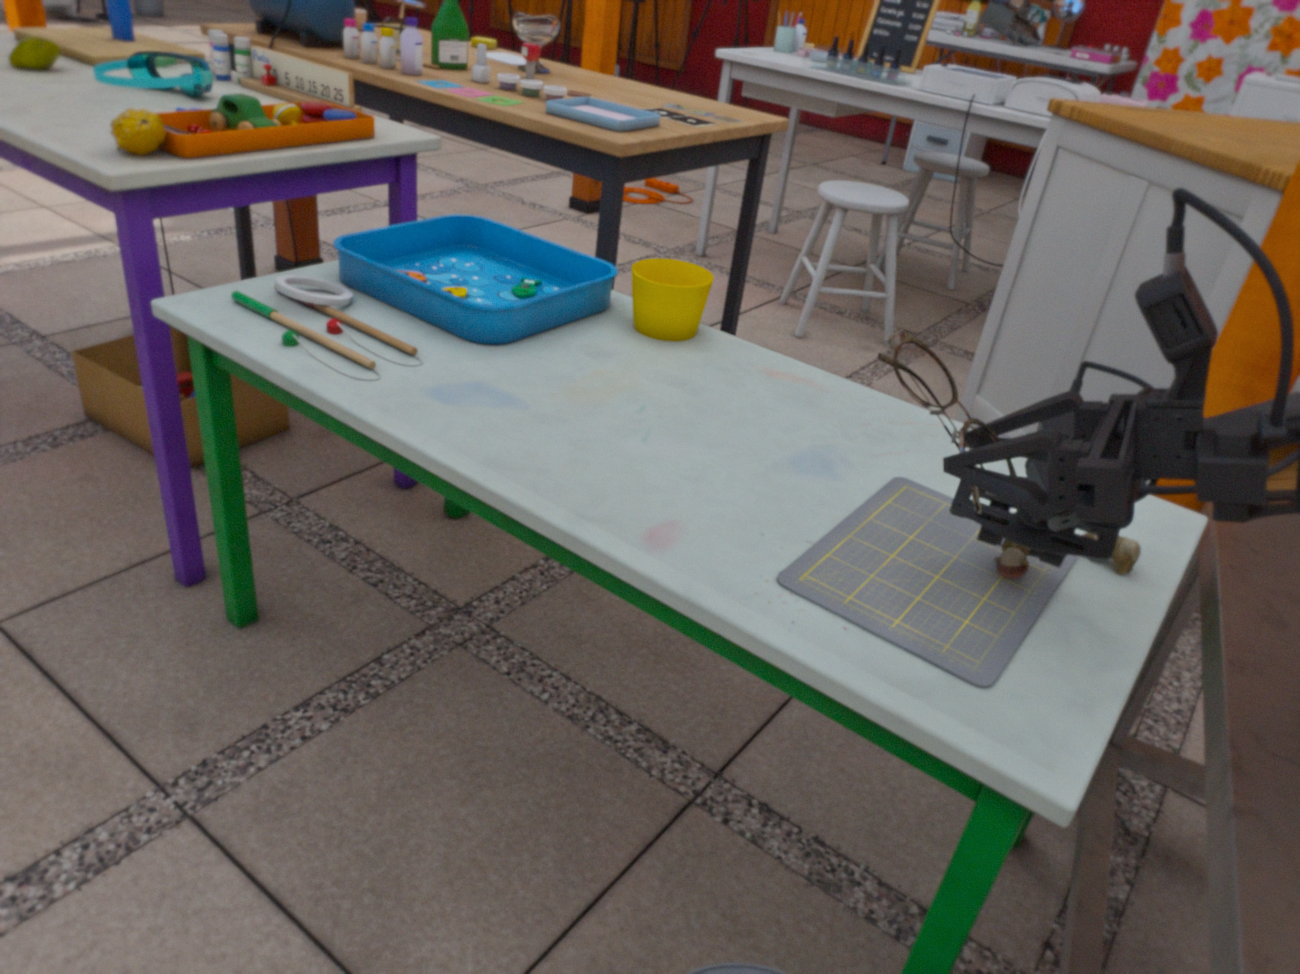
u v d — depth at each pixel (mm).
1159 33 3333
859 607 903
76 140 1402
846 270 3297
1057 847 1425
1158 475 575
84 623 1586
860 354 3054
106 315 2630
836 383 1365
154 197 1382
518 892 1253
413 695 1535
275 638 1610
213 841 1274
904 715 789
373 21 7132
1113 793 1343
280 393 1287
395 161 1701
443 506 2016
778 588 920
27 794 1291
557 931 1212
